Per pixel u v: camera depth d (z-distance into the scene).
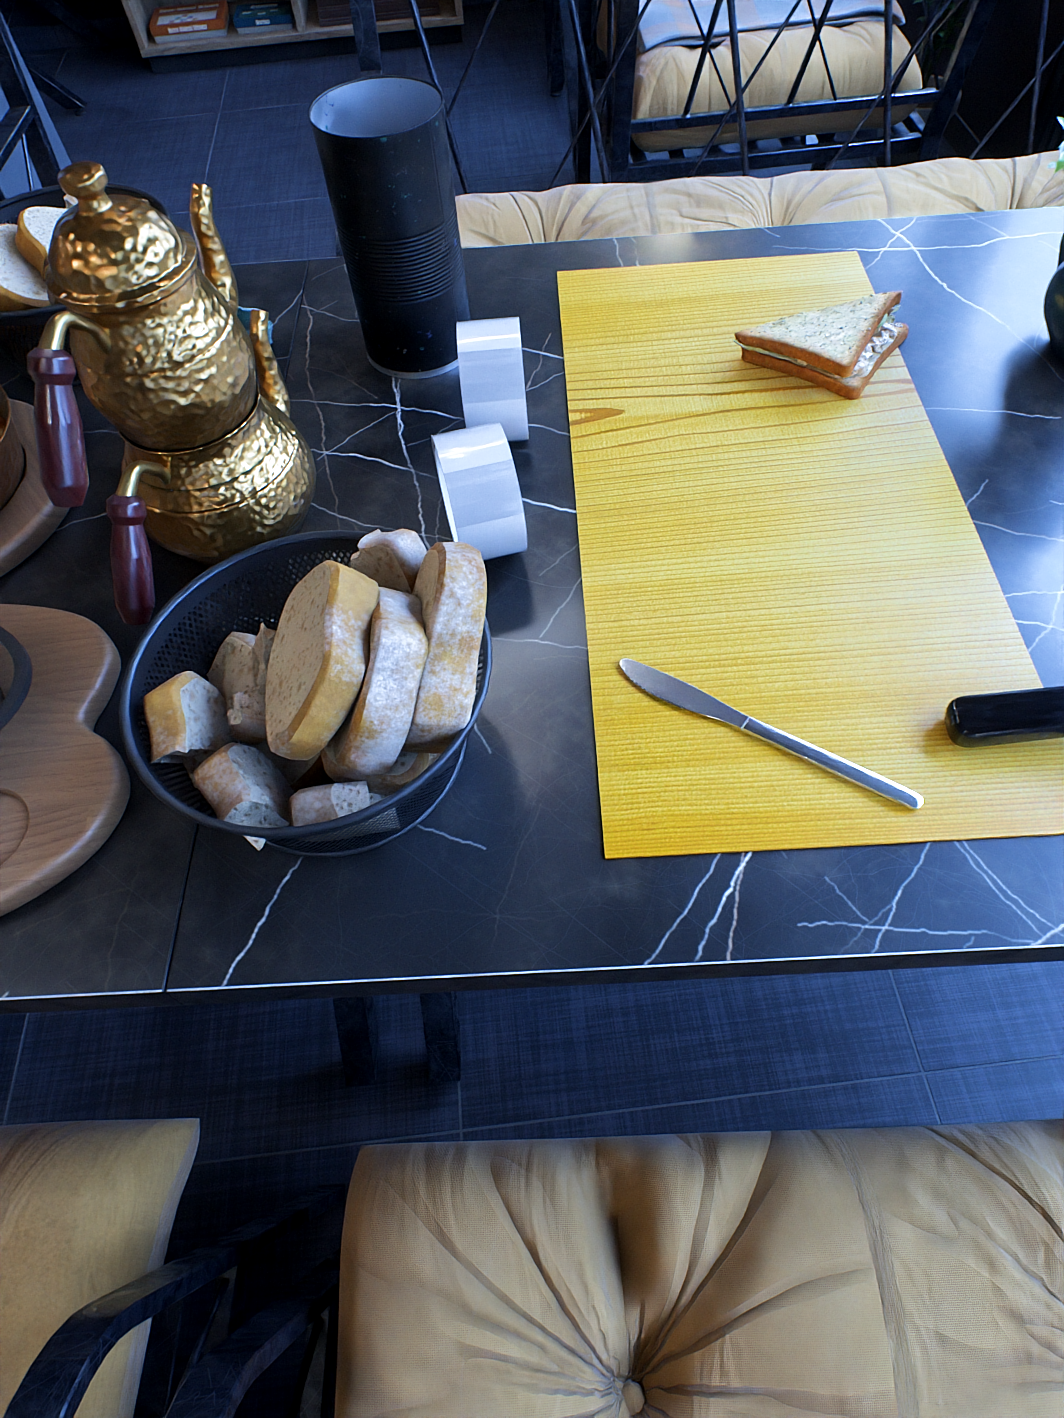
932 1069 1.132
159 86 2.895
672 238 0.890
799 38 1.705
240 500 0.605
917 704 0.569
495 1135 1.115
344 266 0.893
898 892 0.503
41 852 0.523
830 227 0.886
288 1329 0.618
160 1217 0.725
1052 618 0.604
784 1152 0.681
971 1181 0.647
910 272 0.837
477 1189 0.663
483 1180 0.670
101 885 0.531
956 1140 0.685
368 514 0.694
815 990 1.194
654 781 0.548
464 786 0.555
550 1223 0.639
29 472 0.712
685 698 0.576
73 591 0.665
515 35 2.974
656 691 0.581
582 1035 1.177
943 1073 1.128
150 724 0.494
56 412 0.480
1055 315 0.719
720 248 0.876
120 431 0.577
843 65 1.699
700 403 0.744
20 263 0.764
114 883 0.531
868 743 0.555
